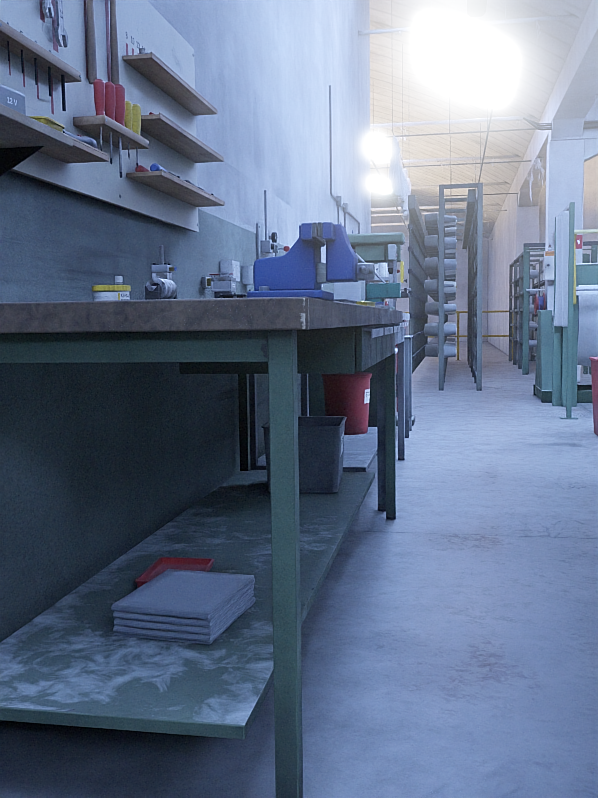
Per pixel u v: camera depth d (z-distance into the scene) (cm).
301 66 539.6
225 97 360.7
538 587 269.3
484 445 571.6
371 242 679.7
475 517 365.2
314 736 174.8
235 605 186.2
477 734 174.7
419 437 614.6
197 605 176.8
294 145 516.8
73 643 174.8
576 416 730.9
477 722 179.9
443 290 1003.2
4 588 184.2
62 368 211.2
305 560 233.0
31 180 195.4
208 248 336.4
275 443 132.6
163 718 141.2
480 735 174.3
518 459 513.2
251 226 407.7
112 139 226.1
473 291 1221.3
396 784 156.3
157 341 135.1
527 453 535.4
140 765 164.3
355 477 354.9
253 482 347.0
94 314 133.0
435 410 794.6
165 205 277.2
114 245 243.3
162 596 182.9
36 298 197.9
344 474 362.2
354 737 174.2
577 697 191.0
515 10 884.2
